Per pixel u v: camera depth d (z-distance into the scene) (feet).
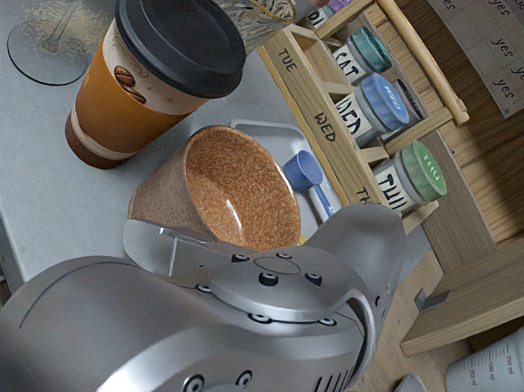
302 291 0.342
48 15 0.912
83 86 0.726
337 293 0.380
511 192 1.892
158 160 1.001
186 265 0.597
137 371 0.185
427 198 1.492
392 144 1.742
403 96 1.741
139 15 0.577
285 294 0.331
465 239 1.997
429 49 2.003
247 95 1.442
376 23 2.134
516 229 1.903
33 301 0.227
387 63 1.829
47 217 0.715
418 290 1.763
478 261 1.900
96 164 0.837
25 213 0.681
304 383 0.297
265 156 0.953
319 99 1.550
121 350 0.192
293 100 1.613
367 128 1.576
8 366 0.199
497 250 1.873
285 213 0.948
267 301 0.322
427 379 1.485
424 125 1.648
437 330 1.345
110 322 0.210
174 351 0.202
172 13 0.644
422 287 1.810
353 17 1.759
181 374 0.200
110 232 0.811
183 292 0.304
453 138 2.025
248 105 1.417
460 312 1.381
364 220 0.593
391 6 1.613
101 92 0.680
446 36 1.935
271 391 0.279
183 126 1.124
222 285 0.338
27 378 0.188
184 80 0.622
